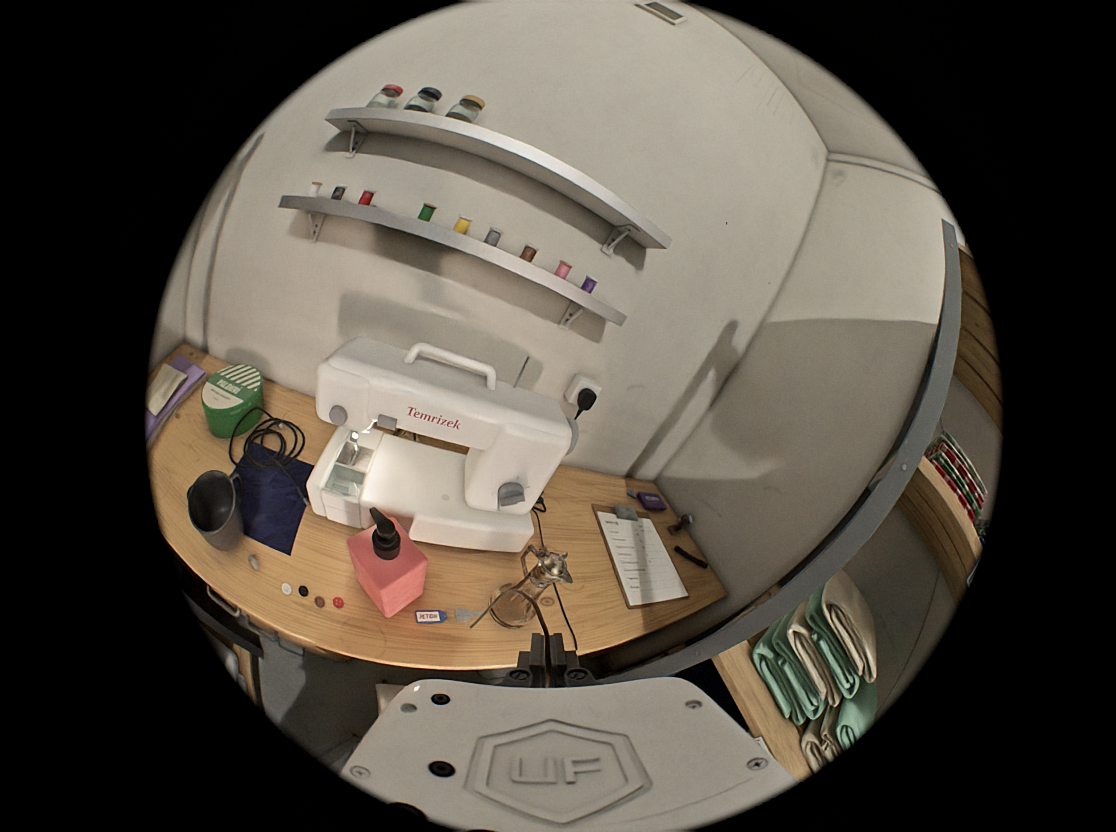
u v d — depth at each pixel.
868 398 0.401
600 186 0.352
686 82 0.231
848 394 0.462
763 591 0.521
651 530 0.730
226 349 0.235
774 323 0.714
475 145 0.270
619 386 0.726
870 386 0.398
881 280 0.329
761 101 0.231
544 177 0.355
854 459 0.416
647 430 0.859
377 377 0.256
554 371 0.642
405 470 0.388
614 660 0.837
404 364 0.299
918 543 0.160
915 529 0.185
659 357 0.712
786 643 0.219
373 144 0.207
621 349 0.663
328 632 0.153
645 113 0.311
